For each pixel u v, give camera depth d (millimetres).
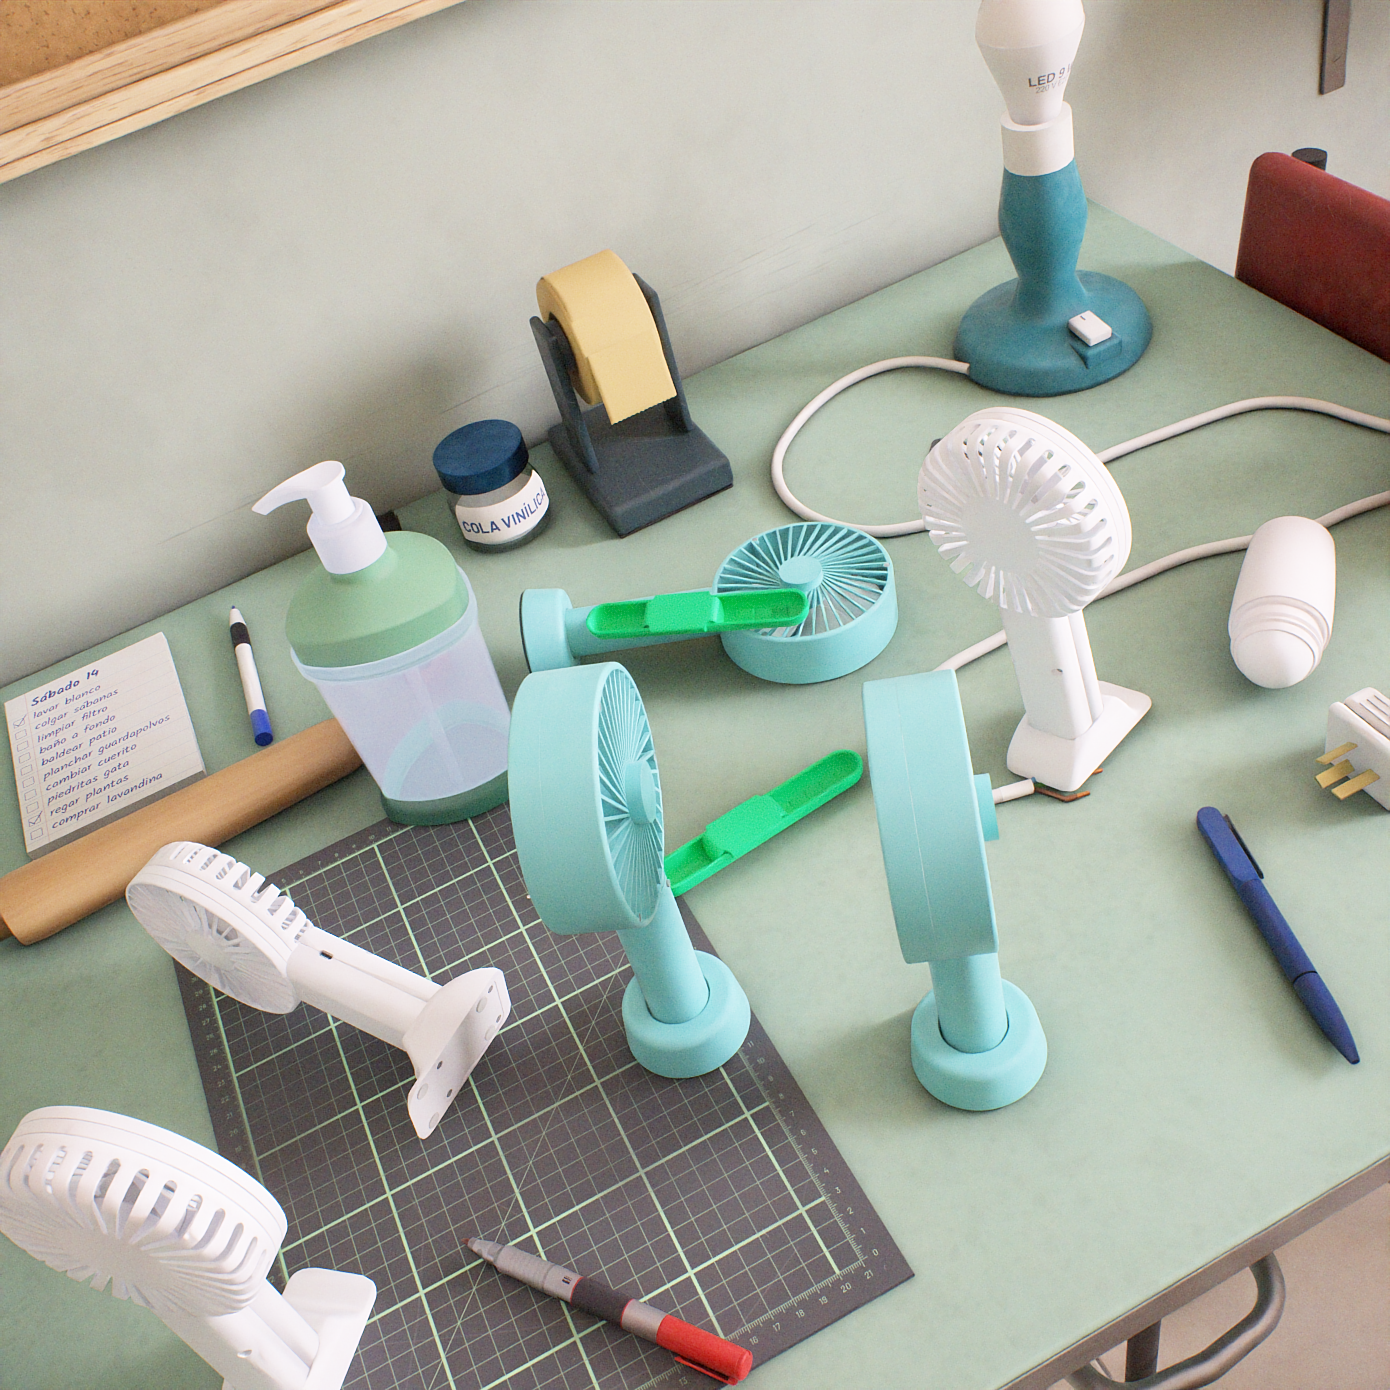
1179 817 704
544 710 540
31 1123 492
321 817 831
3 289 858
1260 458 871
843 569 880
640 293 889
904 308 1069
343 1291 620
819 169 1031
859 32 986
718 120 980
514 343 1010
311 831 825
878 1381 554
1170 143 1142
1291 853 676
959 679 798
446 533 997
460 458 939
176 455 956
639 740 616
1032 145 887
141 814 810
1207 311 985
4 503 928
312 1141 679
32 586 966
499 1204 636
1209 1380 596
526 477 986
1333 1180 570
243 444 970
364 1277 624
